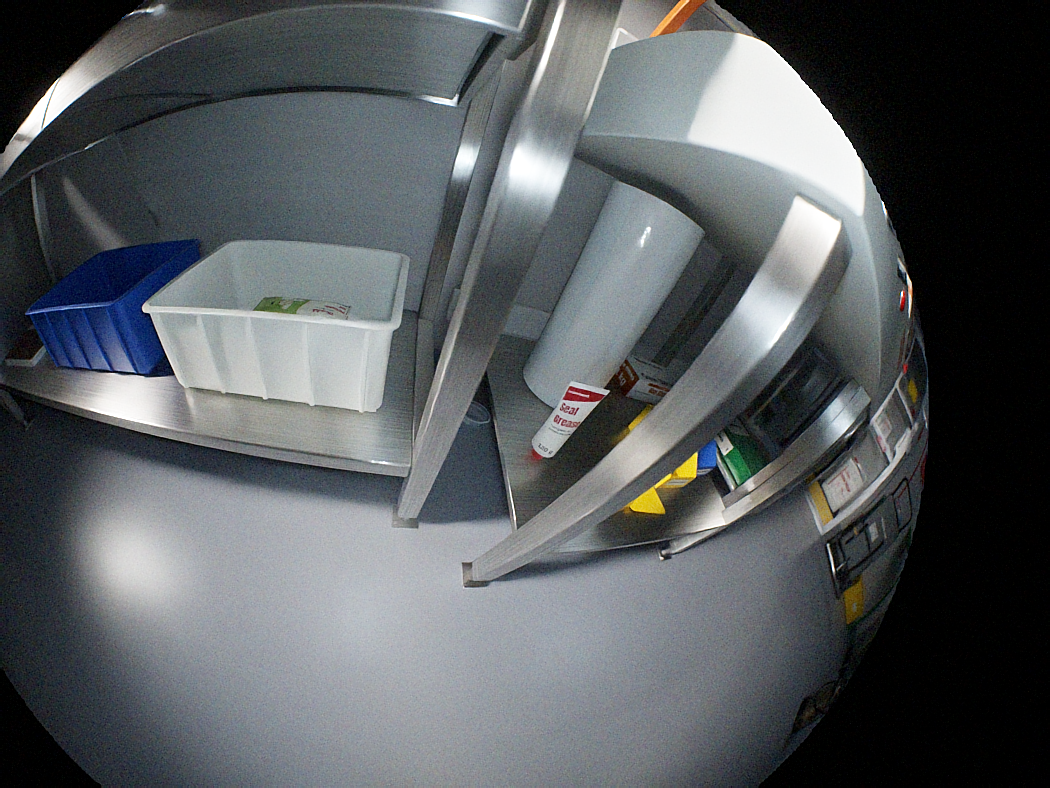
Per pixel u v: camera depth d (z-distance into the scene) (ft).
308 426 1.398
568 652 1.482
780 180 0.188
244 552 1.550
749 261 1.066
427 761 0.922
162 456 1.772
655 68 0.323
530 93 0.359
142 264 1.519
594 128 0.707
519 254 0.631
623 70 0.450
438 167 1.604
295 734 0.898
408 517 1.836
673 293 2.192
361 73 0.734
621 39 0.446
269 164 1.472
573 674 1.371
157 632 1.006
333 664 1.252
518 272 0.667
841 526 2.609
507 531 2.066
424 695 1.220
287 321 1.050
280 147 1.392
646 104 0.432
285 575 1.536
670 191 0.930
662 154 0.543
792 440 4.261
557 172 0.474
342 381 1.339
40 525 0.927
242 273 1.724
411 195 1.758
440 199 1.782
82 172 0.880
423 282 2.296
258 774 0.631
